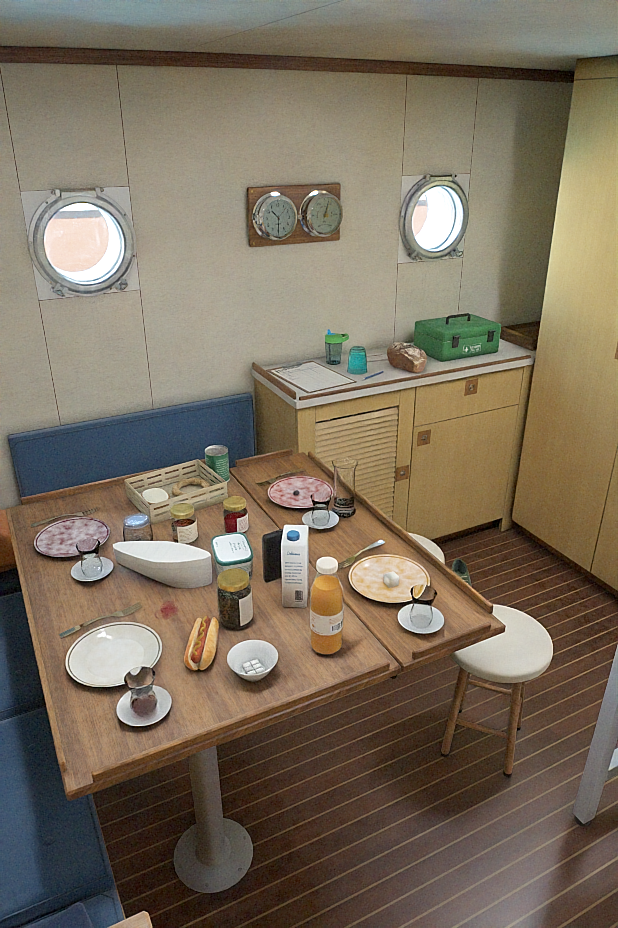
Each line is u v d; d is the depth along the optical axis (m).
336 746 2.201
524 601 2.874
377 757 2.161
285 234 2.608
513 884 1.786
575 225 2.614
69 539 1.950
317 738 2.231
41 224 2.242
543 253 3.333
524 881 1.793
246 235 2.614
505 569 3.083
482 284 3.236
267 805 2.007
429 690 2.421
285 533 1.639
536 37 1.901
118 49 2.166
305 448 2.623
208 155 2.431
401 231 2.908
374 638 1.578
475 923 1.697
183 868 1.819
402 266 2.991
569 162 2.576
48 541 1.936
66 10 1.447
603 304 2.575
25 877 1.335
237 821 1.959
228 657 1.456
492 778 2.087
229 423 2.810
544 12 1.490
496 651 1.951
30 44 2.002
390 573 1.753
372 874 1.815
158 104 2.290
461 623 1.625
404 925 1.694
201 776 1.675
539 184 3.156
